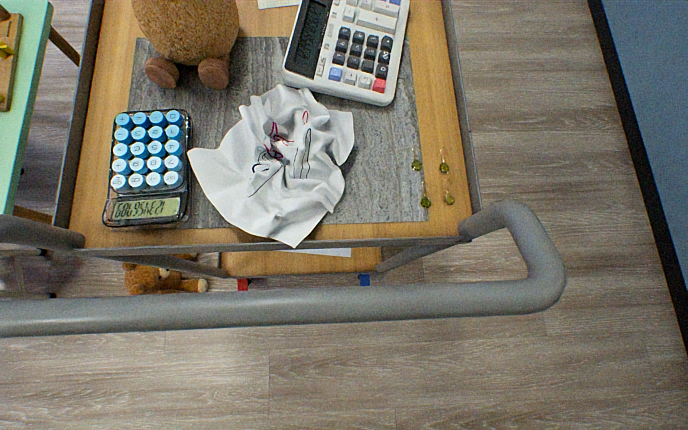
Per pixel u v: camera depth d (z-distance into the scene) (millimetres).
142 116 386
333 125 420
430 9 475
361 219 393
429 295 230
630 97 1294
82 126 409
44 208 1185
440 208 402
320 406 1060
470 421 1065
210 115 420
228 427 1036
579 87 1392
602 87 1397
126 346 1083
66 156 381
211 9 372
